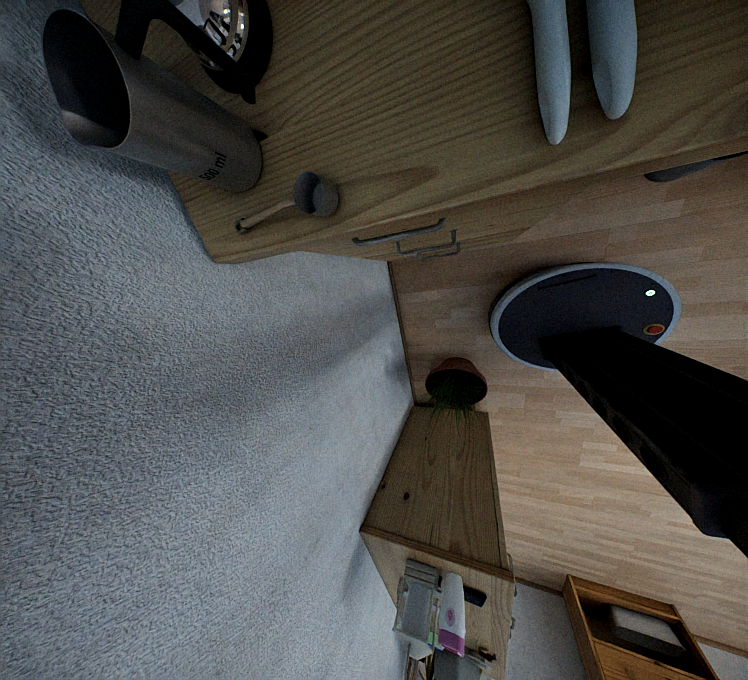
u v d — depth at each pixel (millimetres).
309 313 539
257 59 190
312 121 204
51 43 146
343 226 240
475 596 634
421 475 896
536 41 136
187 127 173
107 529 234
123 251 252
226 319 356
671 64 133
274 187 244
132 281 258
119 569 241
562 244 852
